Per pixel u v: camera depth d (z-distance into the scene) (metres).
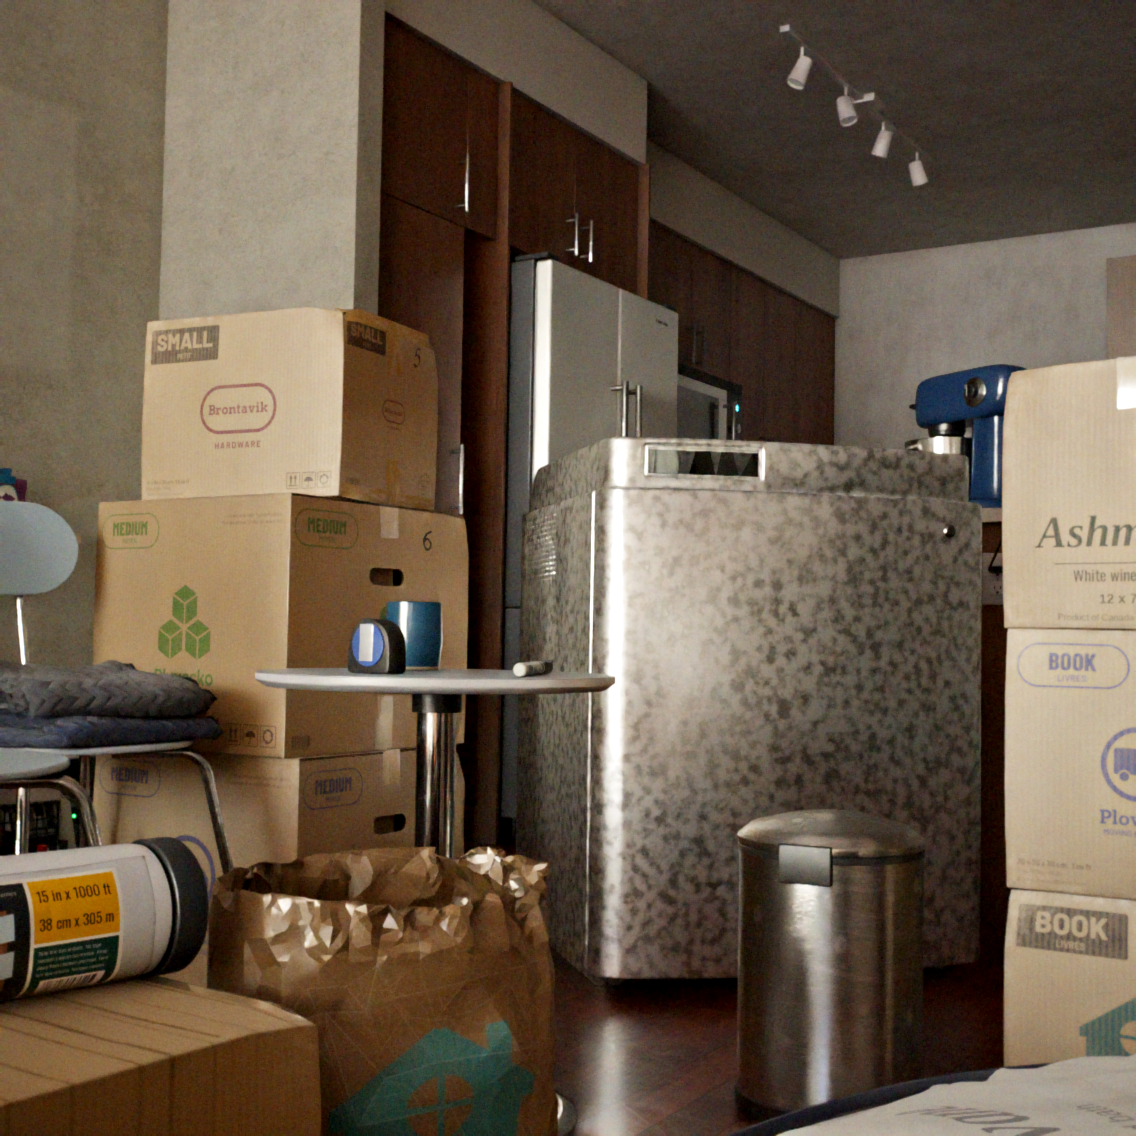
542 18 4.602
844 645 2.579
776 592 2.551
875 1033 1.834
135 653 2.482
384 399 2.502
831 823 1.894
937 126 5.613
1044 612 1.839
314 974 1.221
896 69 5.059
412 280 4.047
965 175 6.198
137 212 4.009
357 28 3.744
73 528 3.812
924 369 7.341
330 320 2.411
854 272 7.562
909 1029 1.865
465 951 1.251
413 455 2.588
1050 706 1.777
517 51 4.477
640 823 2.497
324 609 2.361
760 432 6.765
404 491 2.563
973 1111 0.516
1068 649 1.772
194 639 2.403
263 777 2.325
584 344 4.495
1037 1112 0.504
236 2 3.975
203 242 3.995
